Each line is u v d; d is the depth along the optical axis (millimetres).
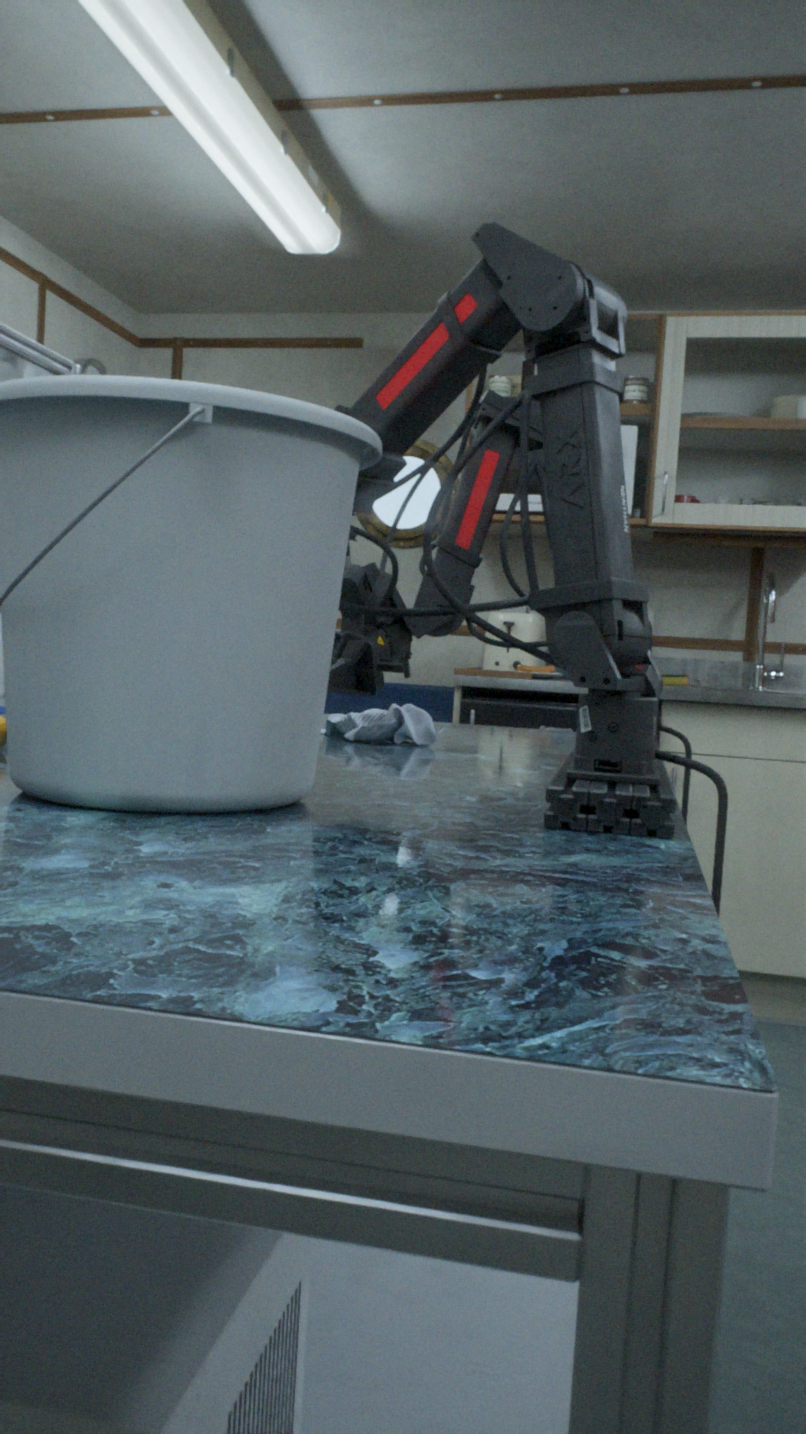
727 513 3176
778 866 2988
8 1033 363
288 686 768
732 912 3019
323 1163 363
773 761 2979
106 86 2301
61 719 733
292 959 417
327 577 789
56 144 2588
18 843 611
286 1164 366
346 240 3085
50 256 3314
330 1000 371
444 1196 355
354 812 805
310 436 743
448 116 2341
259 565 733
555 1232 340
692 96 2199
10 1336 650
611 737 836
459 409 3682
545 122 2341
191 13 1906
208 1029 349
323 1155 353
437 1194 356
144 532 705
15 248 3134
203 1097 350
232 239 3130
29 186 2843
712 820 3019
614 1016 372
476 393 1057
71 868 554
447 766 1181
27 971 383
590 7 1922
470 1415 1065
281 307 3731
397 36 2049
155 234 3127
